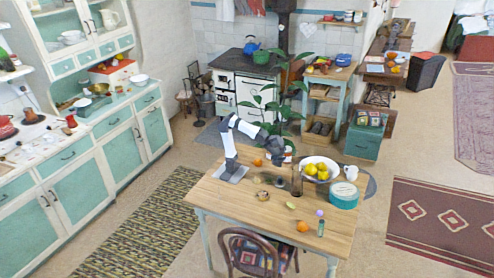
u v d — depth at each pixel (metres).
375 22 4.093
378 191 3.093
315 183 2.109
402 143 3.707
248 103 2.578
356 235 2.686
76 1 2.557
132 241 2.726
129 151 3.160
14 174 2.165
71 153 2.520
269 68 3.562
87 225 2.898
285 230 1.805
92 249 2.687
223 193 2.066
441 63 4.554
